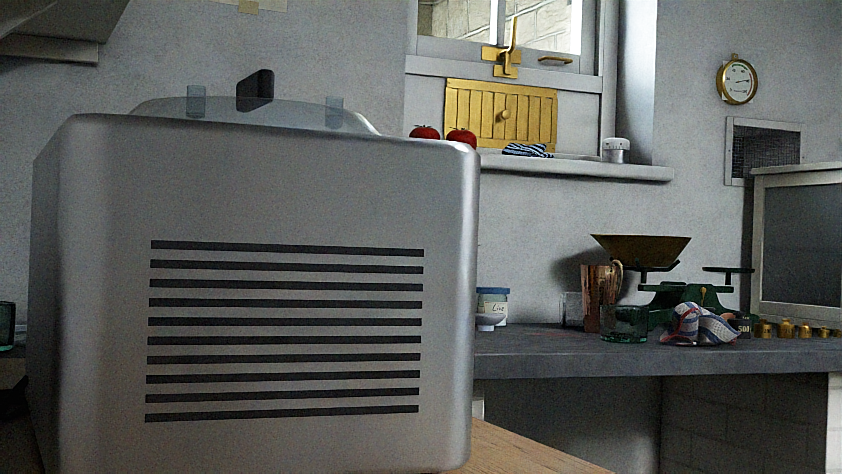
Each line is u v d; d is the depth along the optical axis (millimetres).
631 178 2235
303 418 614
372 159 631
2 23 1321
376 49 2015
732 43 2355
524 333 1876
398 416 639
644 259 2027
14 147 1758
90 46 1783
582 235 2202
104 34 1721
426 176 646
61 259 574
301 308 613
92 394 566
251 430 601
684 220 2306
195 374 587
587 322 1940
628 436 2252
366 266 629
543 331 1937
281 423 609
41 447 632
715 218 2340
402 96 2037
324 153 618
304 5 1957
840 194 2092
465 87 2261
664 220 2285
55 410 574
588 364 1568
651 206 2271
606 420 2229
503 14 2323
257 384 603
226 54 1900
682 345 1728
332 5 1979
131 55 1833
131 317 573
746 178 2607
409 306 641
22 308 1765
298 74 1954
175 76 1864
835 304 2092
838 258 2091
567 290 2188
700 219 2323
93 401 566
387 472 639
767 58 2395
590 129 2396
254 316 602
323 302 618
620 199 2239
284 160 608
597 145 2404
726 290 2146
